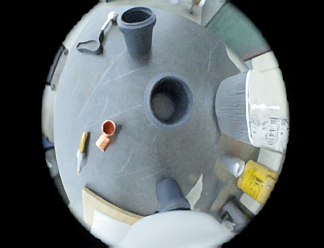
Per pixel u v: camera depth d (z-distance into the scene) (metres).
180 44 0.121
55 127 0.083
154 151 0.126
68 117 0.093
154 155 0.126
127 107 0.115
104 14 0.082
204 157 0.143
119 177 0.118
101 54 0.098
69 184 0.093
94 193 0.107
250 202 0.158
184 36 0.121
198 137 0.137
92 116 0.104
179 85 0.079
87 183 0.105
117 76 0.108
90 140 0.106
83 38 0.081
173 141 0.130
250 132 0.076
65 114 0.090
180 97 0.095
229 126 0.112
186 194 0.144
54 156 0.471
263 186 0.085
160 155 0.128
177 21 0.116
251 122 0.070
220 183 0.162
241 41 0.313
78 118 0.098
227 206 0.171
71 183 0.095
